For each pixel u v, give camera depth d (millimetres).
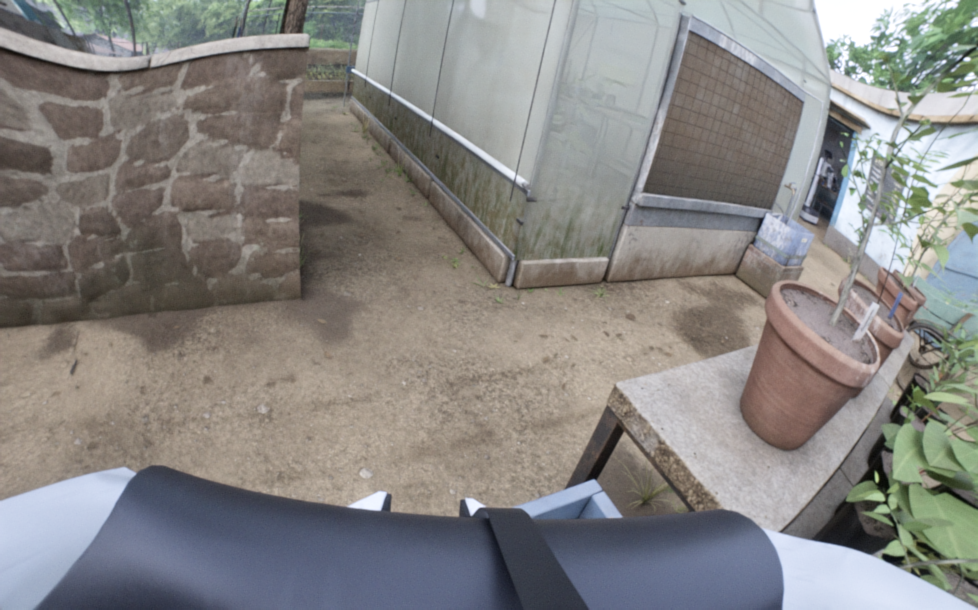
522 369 1969
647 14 1879
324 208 2990
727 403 565
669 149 2406
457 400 1733
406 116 3851
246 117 1481
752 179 2906
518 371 1951
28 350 1212
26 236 1147
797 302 488
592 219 2522
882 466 570
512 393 1822
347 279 2294
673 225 2809
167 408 1336
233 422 1390
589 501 466
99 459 988
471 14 2562
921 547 707
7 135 1002
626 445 1687
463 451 1528
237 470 1238
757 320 2872
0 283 1188
